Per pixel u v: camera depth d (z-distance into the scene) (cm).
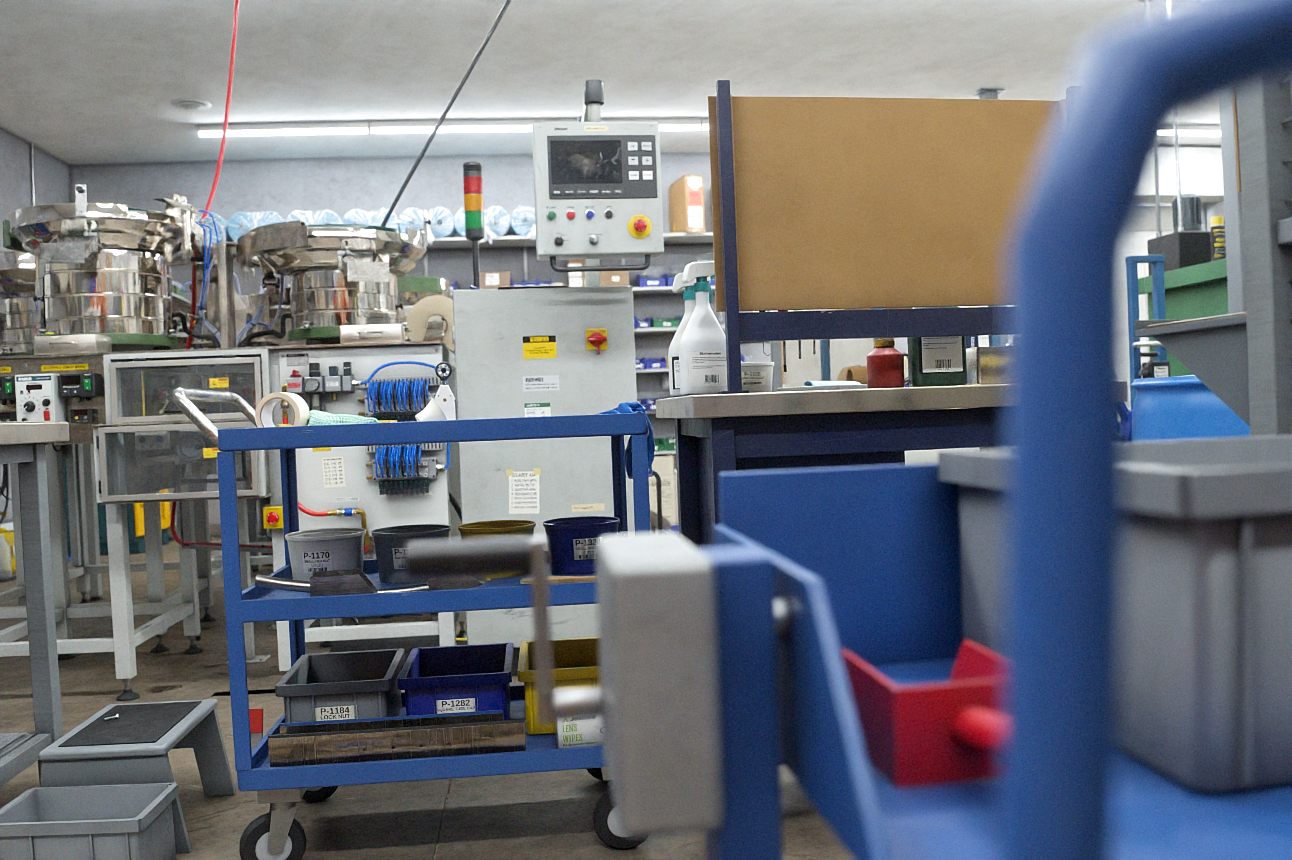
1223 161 453.4
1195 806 49.0
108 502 305.2
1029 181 201.0
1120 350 19.9
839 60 624.9
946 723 54.1
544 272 829.6
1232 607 49.6
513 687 237.5
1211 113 759.5
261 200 801.1
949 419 199.7
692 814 50.9
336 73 610.9
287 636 323.1
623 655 50.5
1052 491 20.0
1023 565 20.7
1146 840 45.6
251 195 800.1
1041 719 20.5
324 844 203.3
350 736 188.4
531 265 828.2
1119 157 19.3
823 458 200.2
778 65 631.0
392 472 315.0
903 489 80.1
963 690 54.2
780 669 58.1
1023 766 21.0
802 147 195.2
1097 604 20.1
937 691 54.0
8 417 308.5
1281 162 121.0
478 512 329.9
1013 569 20.9
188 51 559.7
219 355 316.4
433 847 200.8
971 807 50.7
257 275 801.6
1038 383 20.0
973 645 62.6
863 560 79.8
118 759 197.9
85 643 315.7
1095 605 20.0
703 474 230.4
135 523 698.3
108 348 322.3
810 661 51.5
